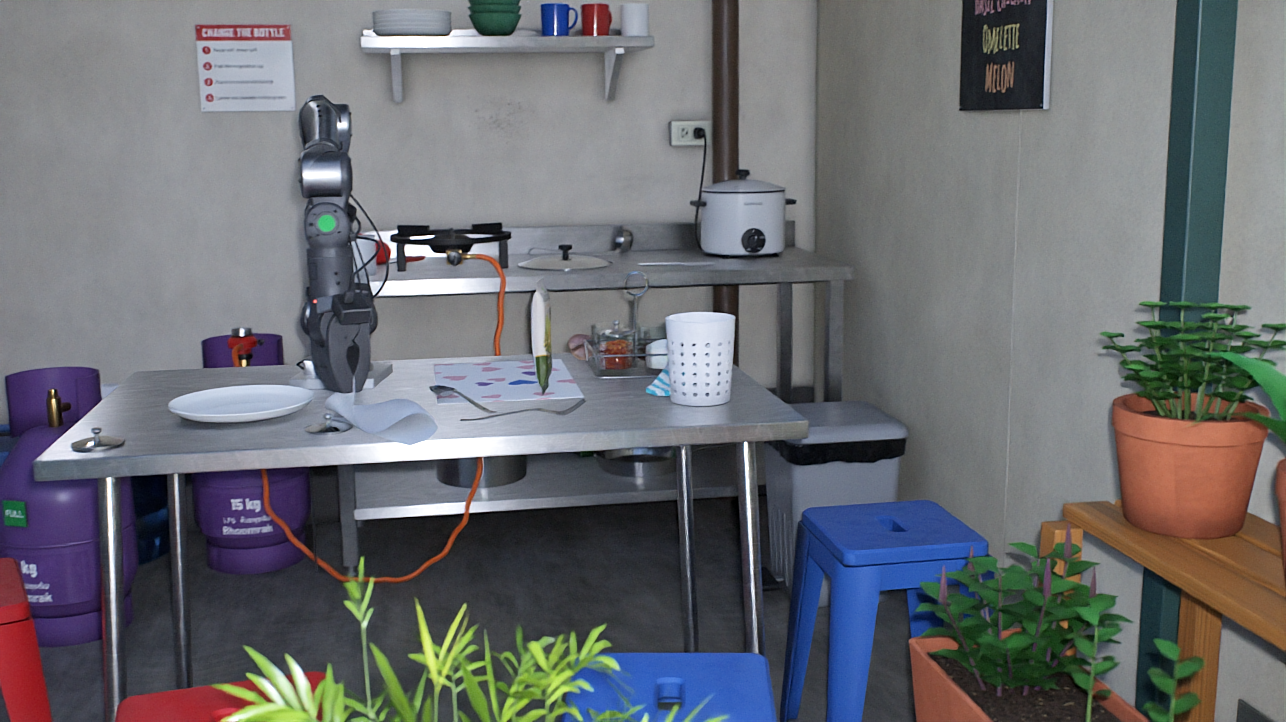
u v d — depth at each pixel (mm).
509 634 3025
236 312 3748
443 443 1840
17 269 3623
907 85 3203
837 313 3485
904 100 3227
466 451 1848
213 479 3393
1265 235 1871
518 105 3786
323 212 1838
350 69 3686
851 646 2235
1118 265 2270
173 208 3668
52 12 3524
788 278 3412
